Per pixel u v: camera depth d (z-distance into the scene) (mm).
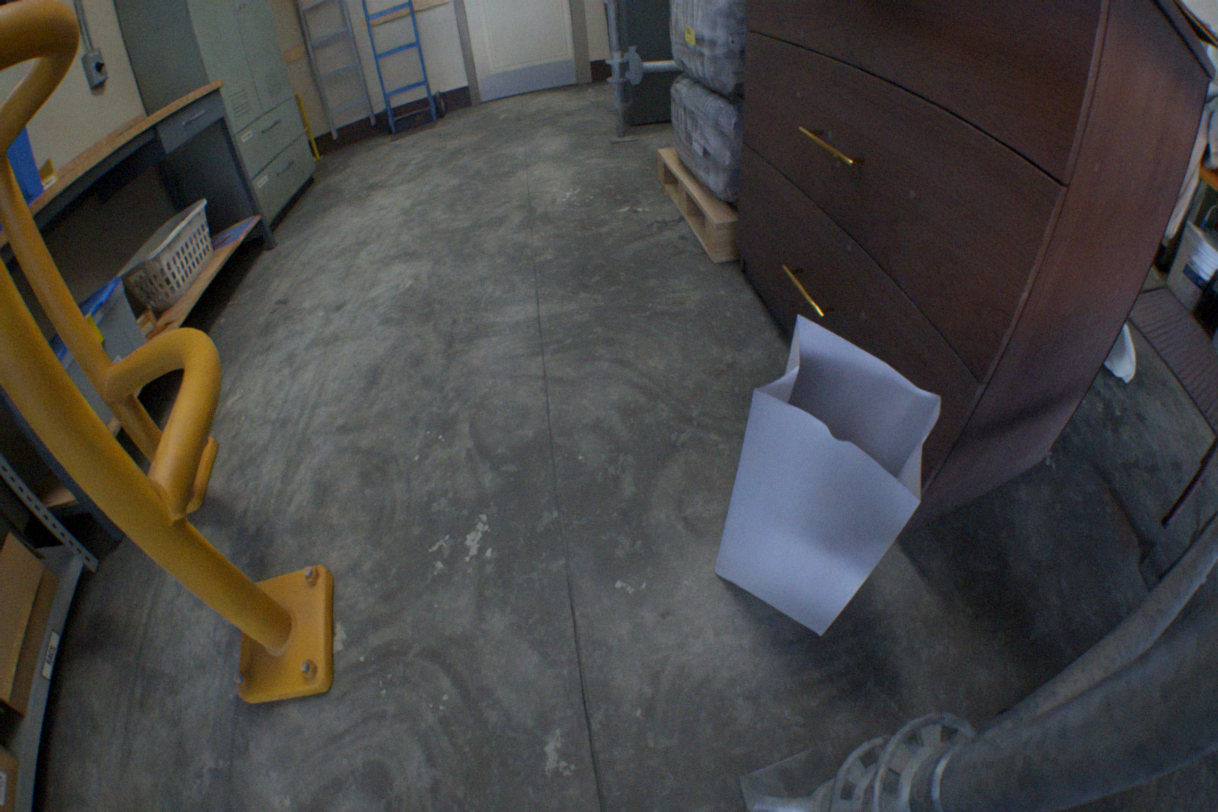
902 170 538
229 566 546
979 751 165
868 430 551
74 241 959
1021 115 308
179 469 480
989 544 668
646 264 1362
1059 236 325
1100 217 314
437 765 558
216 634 678
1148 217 324
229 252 1562
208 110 1324
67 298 530
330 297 1478
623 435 948
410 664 665
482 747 578
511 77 3162
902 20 433
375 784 530
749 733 560
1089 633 486
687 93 1316
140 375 695
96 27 815
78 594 689
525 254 1475
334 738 573
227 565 541
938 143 452
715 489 842
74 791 337
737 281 1269
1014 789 121
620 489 864
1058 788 94
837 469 447
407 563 792
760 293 1217
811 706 569
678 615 696
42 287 455
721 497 830
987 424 539
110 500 339
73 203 891
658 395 1011
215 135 1556
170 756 488
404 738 583
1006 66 304
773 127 882
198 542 484
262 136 1906
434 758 565
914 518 684
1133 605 471
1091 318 442
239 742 542
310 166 2495
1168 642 63
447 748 576
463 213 1770
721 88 1099
